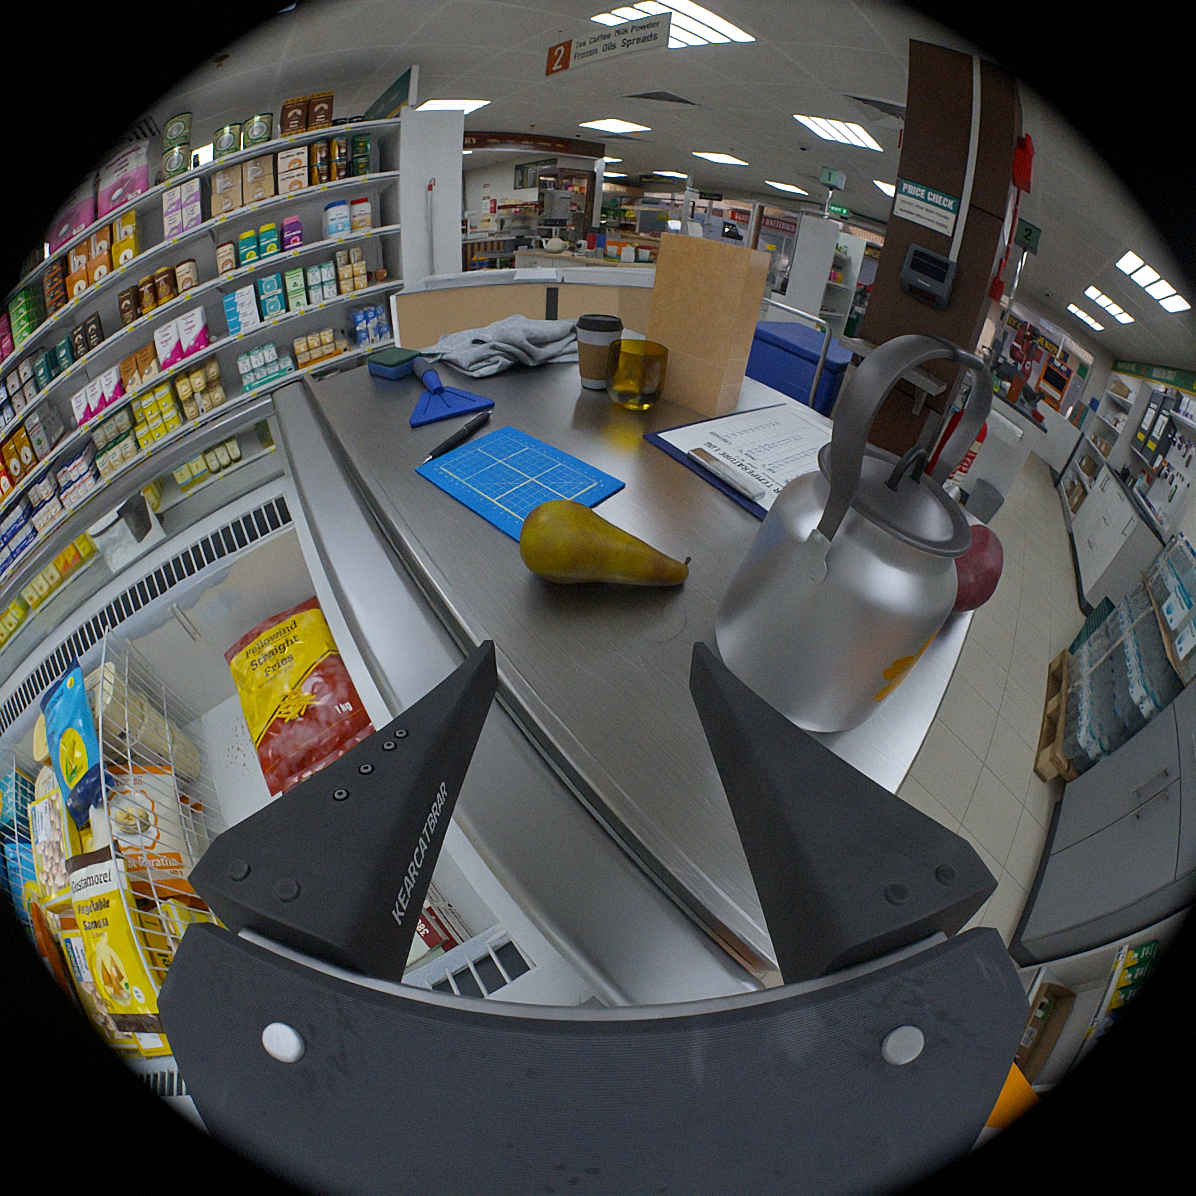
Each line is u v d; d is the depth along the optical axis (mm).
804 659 221
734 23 505
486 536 370
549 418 526
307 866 50
